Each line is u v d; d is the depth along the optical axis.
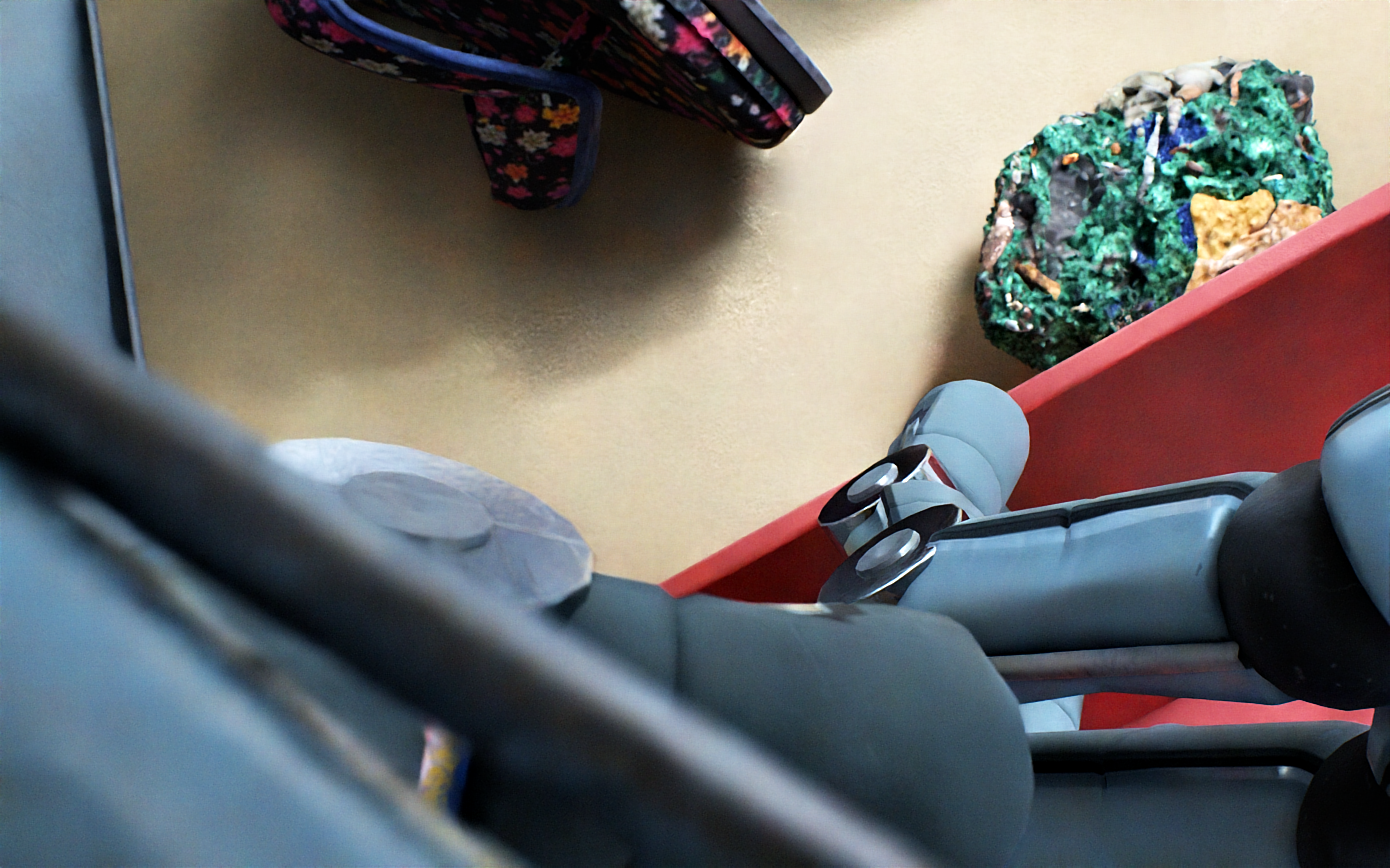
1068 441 0.254
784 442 0.408
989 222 0.363
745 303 0.426
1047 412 0.246
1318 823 0.134
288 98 0.521
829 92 0.387
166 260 0.518
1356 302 0.247
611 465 0.426
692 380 0.424
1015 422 0.210
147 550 0.075
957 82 0.423
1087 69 0.409
